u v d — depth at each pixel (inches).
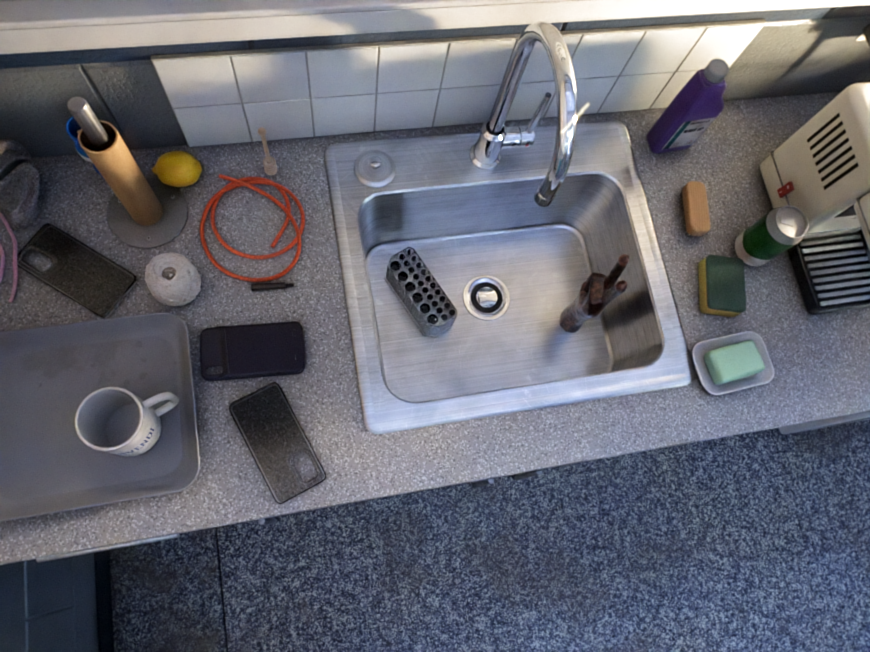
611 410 39.45
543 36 29.39
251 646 65.83
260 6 29.76
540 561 71.63
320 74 35.99
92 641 59.99
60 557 37.47
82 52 31.95
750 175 45.25
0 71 32.30
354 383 37.90
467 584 70.03
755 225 40.98
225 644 65.61
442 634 68.39
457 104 40.93
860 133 36.41
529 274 48.51
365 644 67.21
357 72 36.37
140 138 39.22
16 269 36.68
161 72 33.70
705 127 42.44
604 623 70.75
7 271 37.08
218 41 31.03
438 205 43.98
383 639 67.55
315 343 38.23
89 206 38.69
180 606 65.97
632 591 72.03
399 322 46.25
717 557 74.23
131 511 34.59
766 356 41.05
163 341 36.96
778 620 73.22
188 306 37.86
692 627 71.82
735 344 40.36
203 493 35.28
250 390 37.04
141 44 30.35
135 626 64.99
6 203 35.64
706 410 40.23
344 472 36.50
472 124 43.51
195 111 37.17
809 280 42.15
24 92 33.88
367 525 70.33
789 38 41.01
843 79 46.88
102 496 34.10
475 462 37.58
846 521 77.31
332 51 34.42
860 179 36.83
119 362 36.34
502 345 46.77
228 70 34.43
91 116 29.56
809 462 78.69
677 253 42.89
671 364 40.65
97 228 38.40
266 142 37.81
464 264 48.06
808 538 76.17
